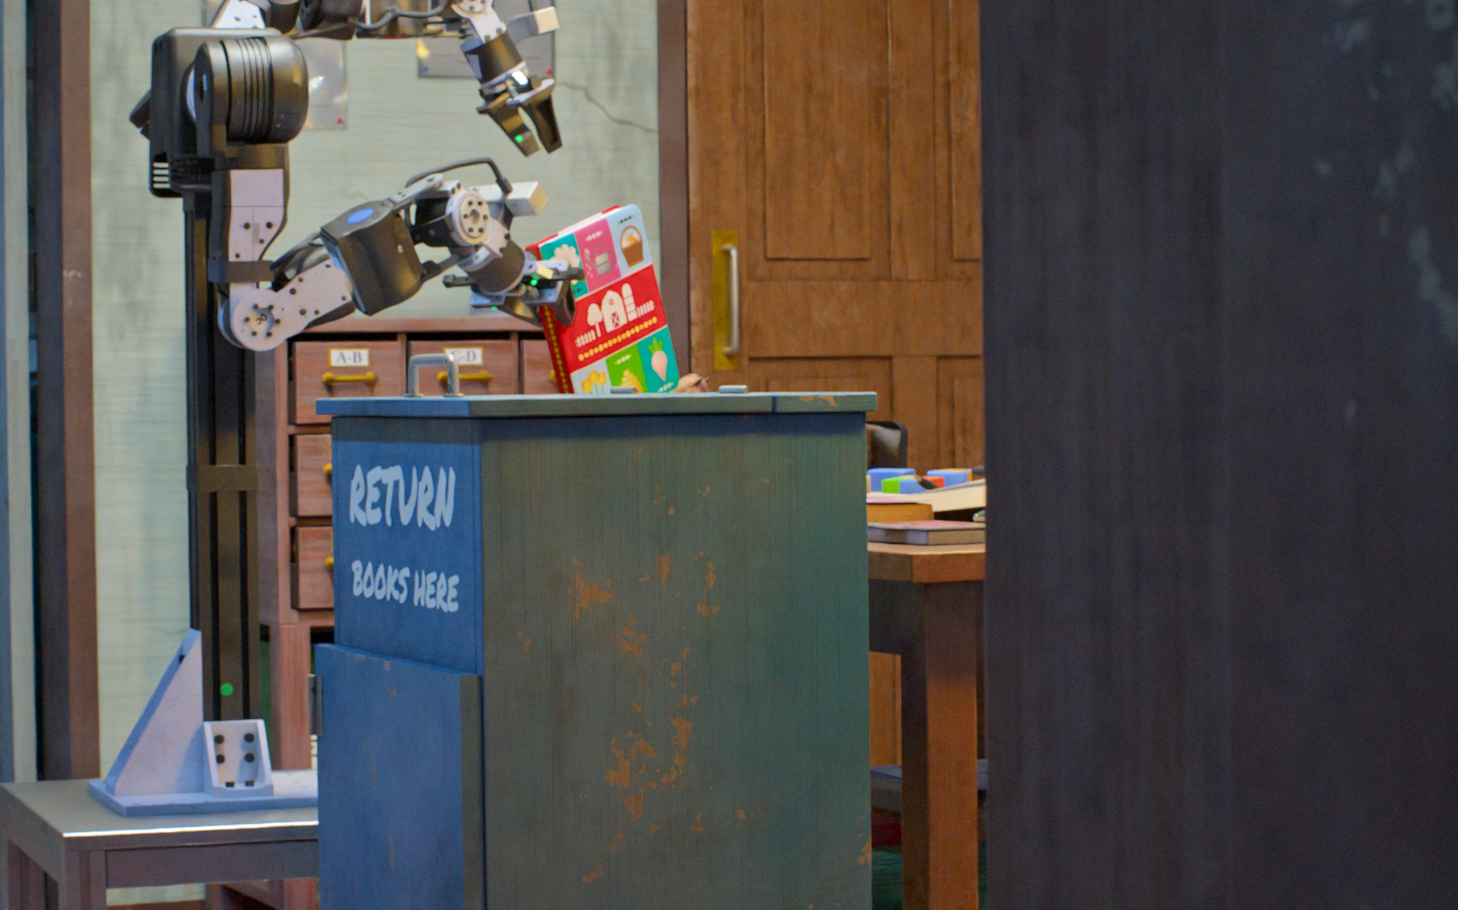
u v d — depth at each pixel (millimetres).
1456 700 1027
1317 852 1095
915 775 3010
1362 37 1063
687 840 2863
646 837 2847
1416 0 1037
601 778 2830
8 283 5143
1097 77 1371
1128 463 1357
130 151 5050
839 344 5534
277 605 4745
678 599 2856
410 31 3802
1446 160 1026
